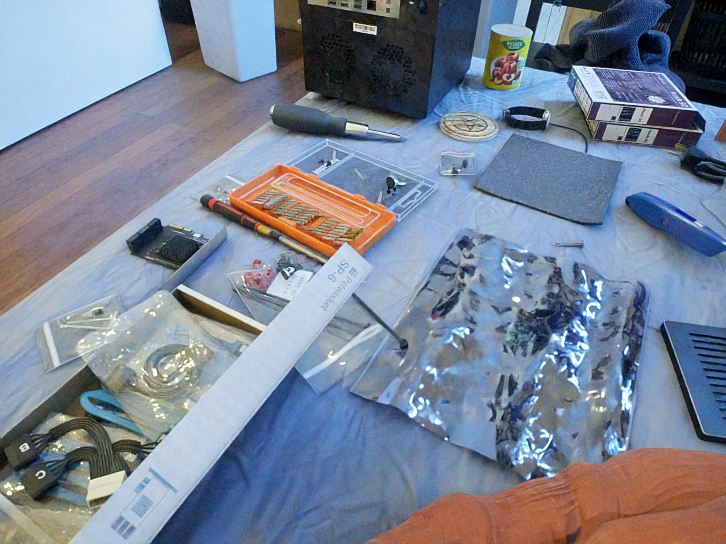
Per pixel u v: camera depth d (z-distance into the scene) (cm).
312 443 39.6
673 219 58.6
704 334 47.8
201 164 173.4
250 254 56.4
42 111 187.3
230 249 56.9
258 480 37.3
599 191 66.9
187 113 202.7
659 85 80.4
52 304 49.9
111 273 53.5
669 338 47.4
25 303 50.2
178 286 48.8
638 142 78.3
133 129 191.6
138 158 175.6
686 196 67.8
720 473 29.3
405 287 53.1
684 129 75.9
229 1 201.8
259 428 40.5
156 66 232.0
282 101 213.0
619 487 30.4
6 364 44.3
